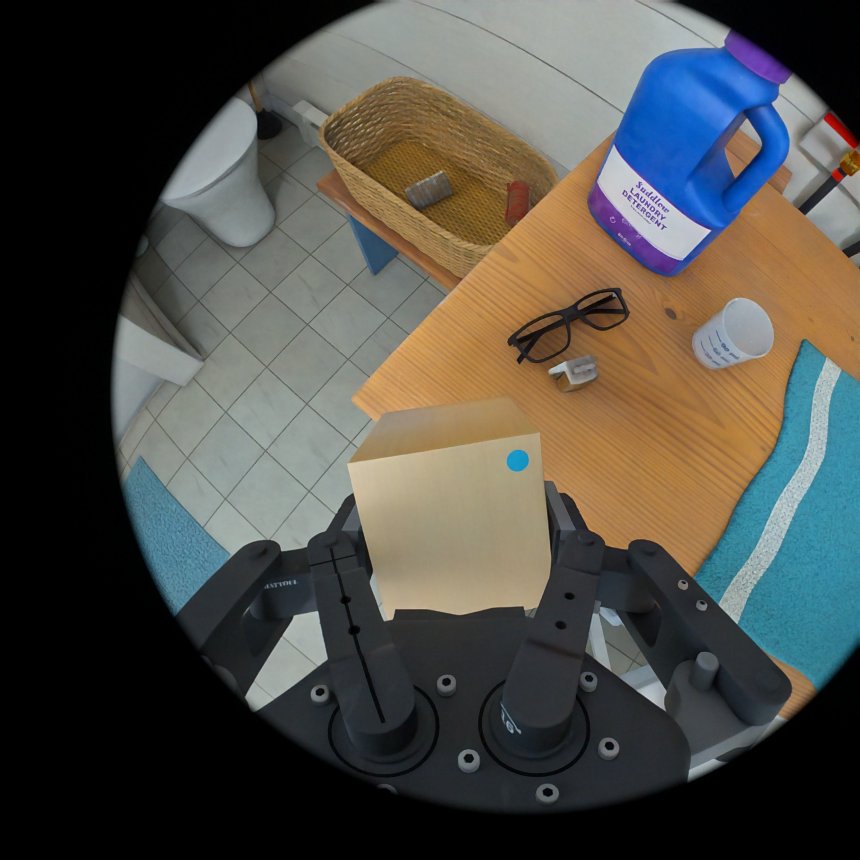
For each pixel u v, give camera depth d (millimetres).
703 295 431
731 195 313
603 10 493
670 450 378
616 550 115
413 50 780
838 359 449
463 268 826
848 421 424
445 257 822
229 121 867
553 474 353
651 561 103
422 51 770
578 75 624
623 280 416
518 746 52
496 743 53
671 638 86
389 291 1308
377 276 1313
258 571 83
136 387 967
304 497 1108
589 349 389
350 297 1279
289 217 1310
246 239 1217
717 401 401
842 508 394
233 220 1098
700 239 350
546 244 410
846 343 459
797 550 372
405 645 71
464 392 357
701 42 453
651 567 100
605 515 352
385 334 1270
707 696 68
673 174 309
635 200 360
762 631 343
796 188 545
